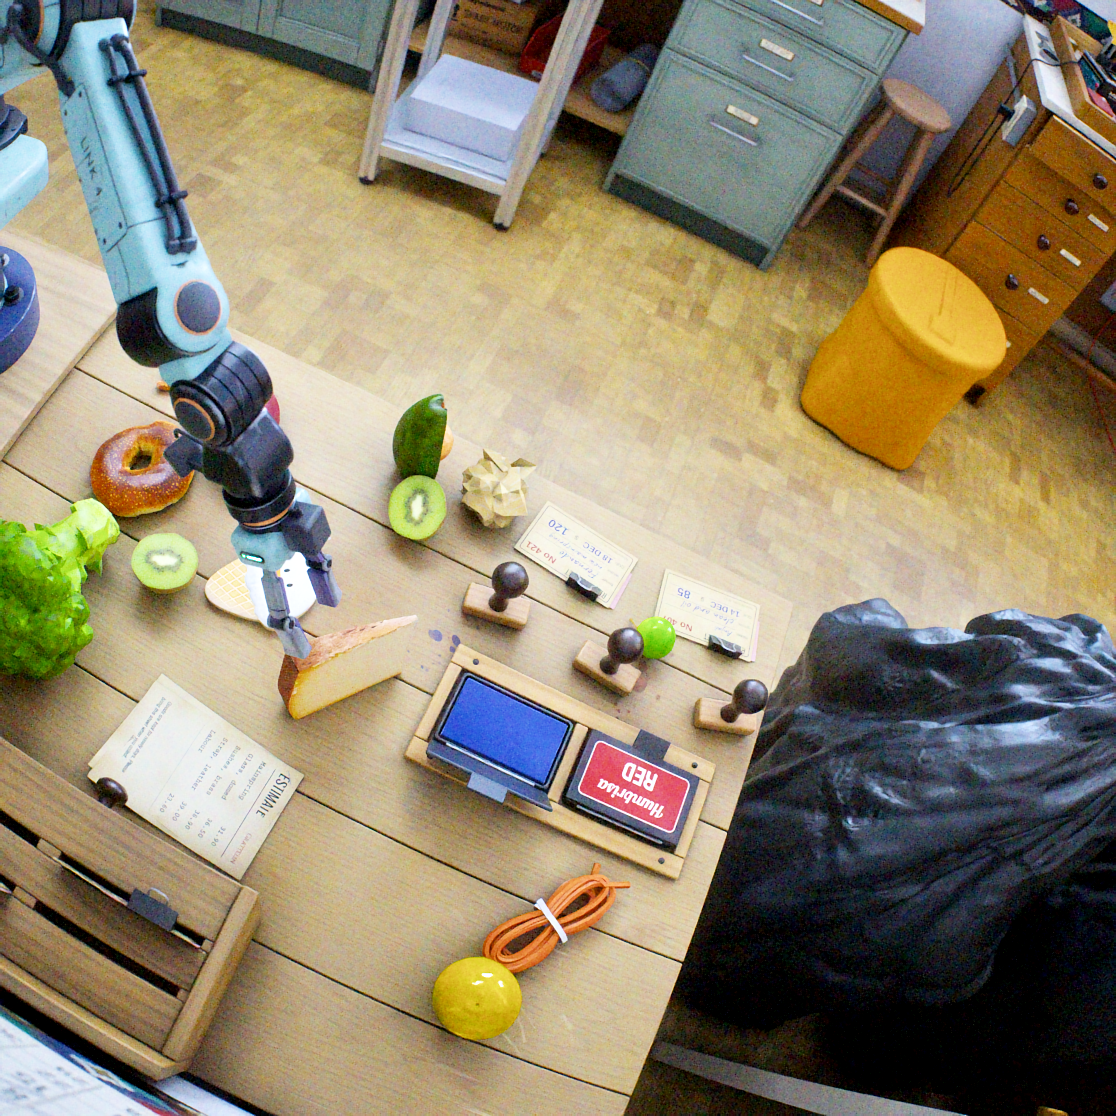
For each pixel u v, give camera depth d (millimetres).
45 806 556
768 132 2082
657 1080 1370
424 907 724
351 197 2166
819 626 1164
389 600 851
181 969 532
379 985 681
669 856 792
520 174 2079
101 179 457
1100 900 976
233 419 508
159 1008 514
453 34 2396
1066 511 2337
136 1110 316
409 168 2272
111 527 757
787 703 1205
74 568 719
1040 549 2226
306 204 2117
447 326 2034
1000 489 2288
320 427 921
